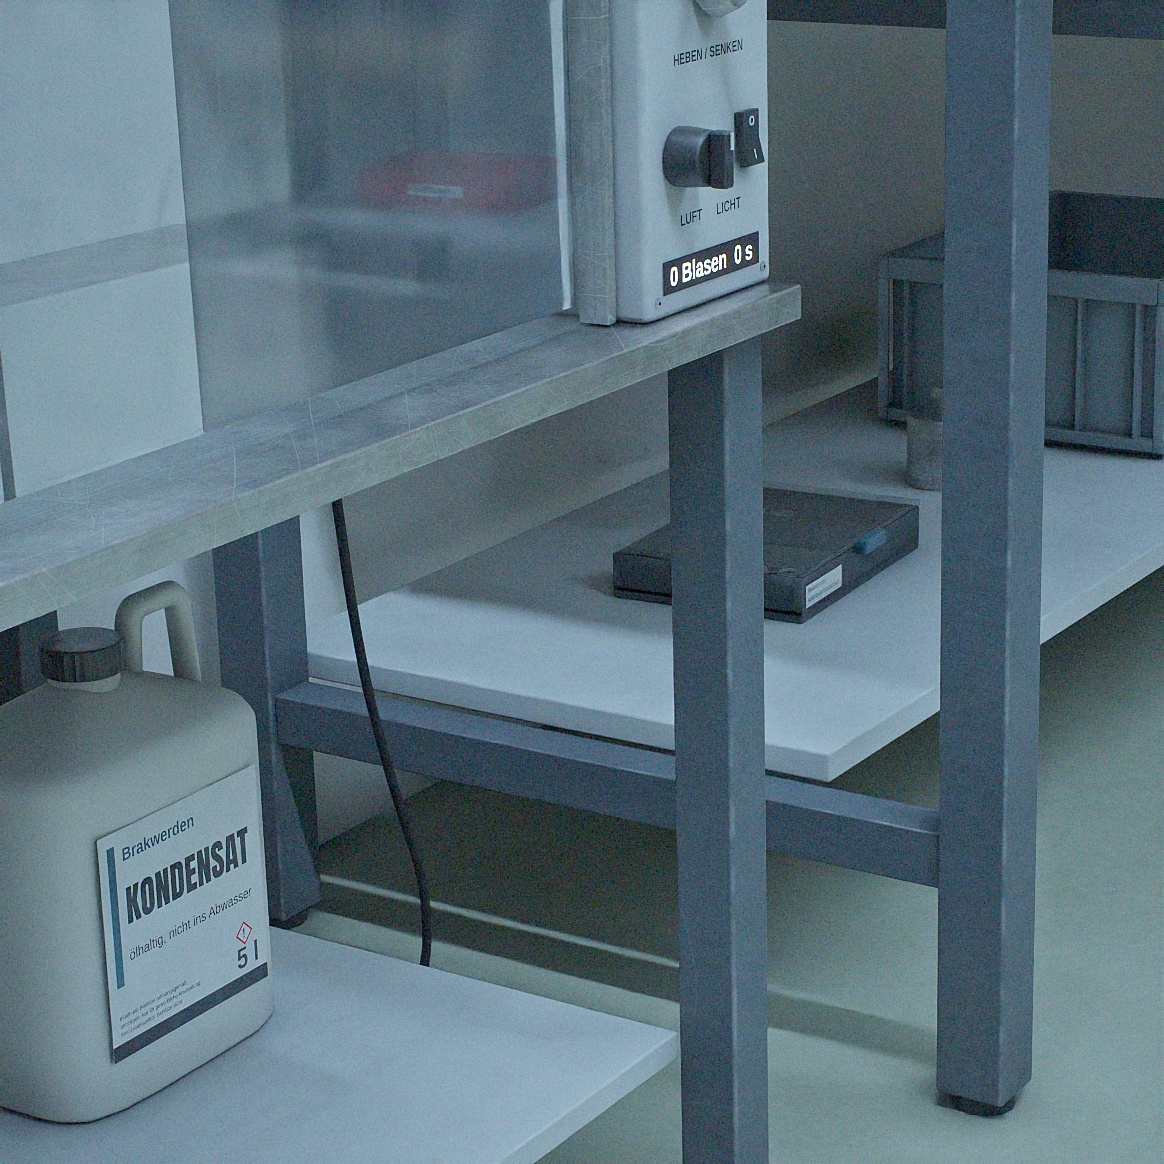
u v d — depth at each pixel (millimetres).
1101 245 3193
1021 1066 2051
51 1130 1705
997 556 1920
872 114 3180
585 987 2262
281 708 2309
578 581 2494
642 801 2138
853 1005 2220
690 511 1700
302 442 1372
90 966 1684
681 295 1610
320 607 2498
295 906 2371
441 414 1415
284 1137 1690
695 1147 1823
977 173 1857
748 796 1754
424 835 2559
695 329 1589
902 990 2242
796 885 2436
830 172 3122
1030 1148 2004
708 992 1785
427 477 2599
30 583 1189
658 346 1560
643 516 2674
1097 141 3673
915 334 2918
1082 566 2497
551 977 2280
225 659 2321
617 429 2846
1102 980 2249
